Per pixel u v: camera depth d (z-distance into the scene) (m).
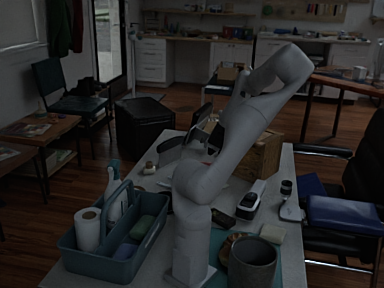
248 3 5.386
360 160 1.757
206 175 0.806
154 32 5.692
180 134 1.942
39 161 2.651
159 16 5.756
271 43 4.998
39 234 2.275
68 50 3.415
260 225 1.212
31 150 2.355
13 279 1.924
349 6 5.114
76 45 3.810
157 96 5.226
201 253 0.903
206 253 0.919
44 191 2.553
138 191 1.209
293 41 5.437
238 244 0.928
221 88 3.184
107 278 0.946
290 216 1.247
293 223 1.228
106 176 2.996
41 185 2.521
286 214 1.257
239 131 0.857
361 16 5.131
